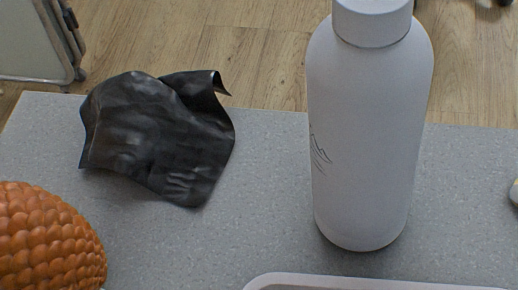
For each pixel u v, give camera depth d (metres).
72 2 2.084
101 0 2.077
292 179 0.519
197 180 0.522
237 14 1.982
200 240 0.493
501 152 0.518
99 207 0.519
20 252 0.412
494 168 0.509
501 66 1.766
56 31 1.657
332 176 0.403
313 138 0.395
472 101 1.702
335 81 0.337
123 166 0.492
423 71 0.338
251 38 1.914
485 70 1.762
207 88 0.534
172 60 1.888
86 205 0.521
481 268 0.460
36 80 1.737
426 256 0.469
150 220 0.508
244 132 0.552
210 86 0.533
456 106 1.696
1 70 1.741
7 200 0.426
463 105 1.696
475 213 0.487
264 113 0.563
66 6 1.628
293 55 1.858
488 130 0.532
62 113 0.583
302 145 0.539
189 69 1.860
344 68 0.332
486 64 1.775
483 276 0.456
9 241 0.413
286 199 0.509
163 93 0.510
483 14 1.891
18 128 0.577
